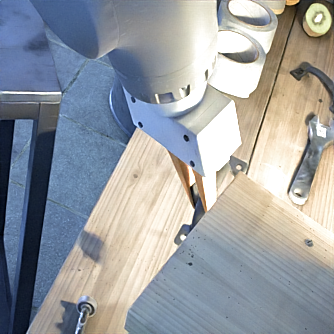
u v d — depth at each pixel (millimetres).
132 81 615
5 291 1643
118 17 533
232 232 562
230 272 533
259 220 580
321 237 586
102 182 2312
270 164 1074
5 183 1678
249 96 1184
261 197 600
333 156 1130
